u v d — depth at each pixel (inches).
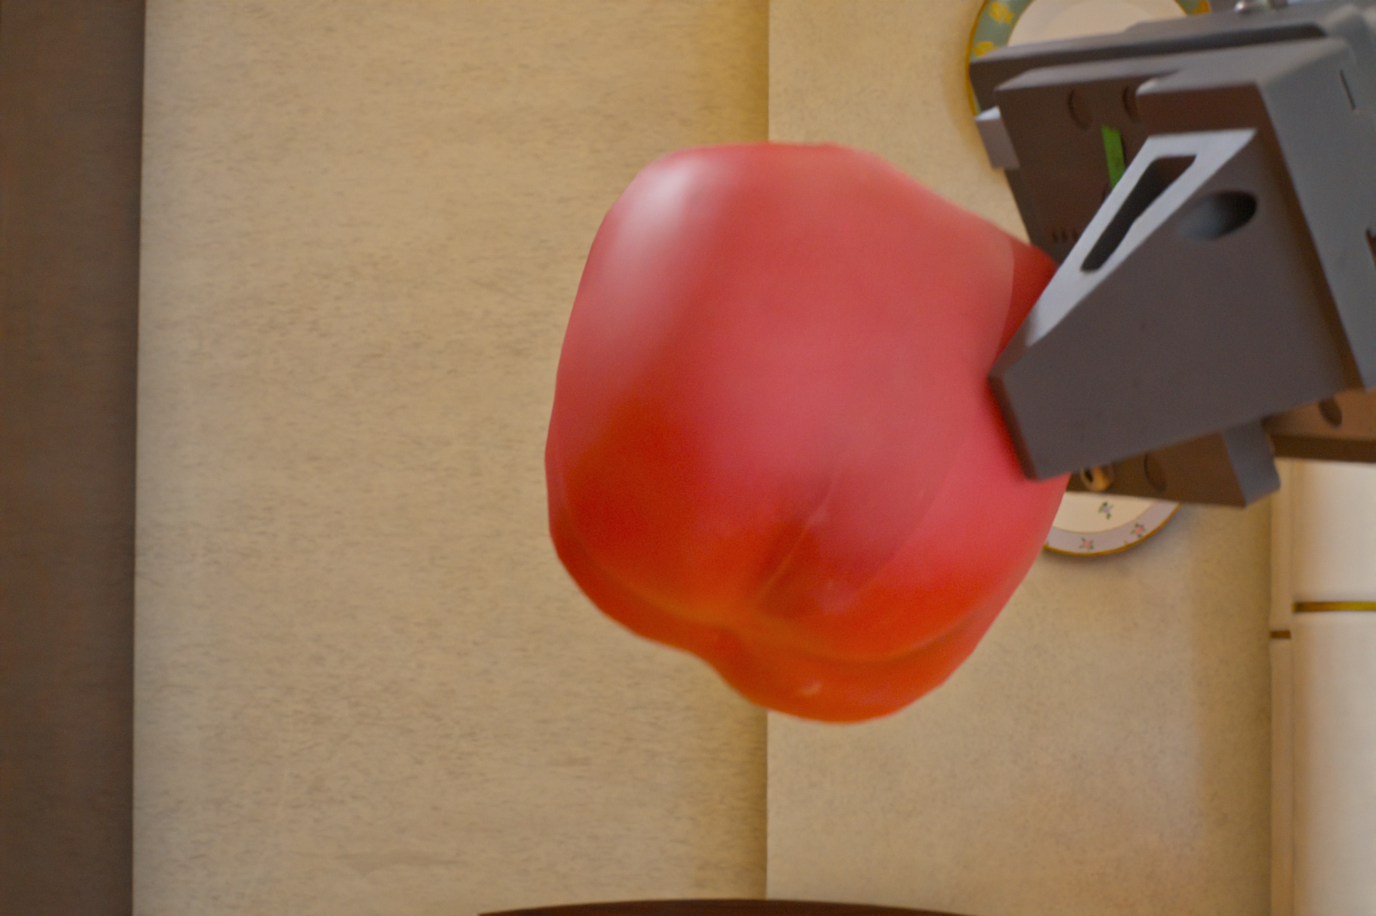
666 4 145.29
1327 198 18.82
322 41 147.38
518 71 146.02
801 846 137.26
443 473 145.28
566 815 143.51
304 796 145.19
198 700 146.15
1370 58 19.81
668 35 145.19
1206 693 135.35
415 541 145.25
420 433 145.54
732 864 142.35
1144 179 19.58
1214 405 19.21
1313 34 19.82
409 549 145.26
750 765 142.53
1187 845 135.04
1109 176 21.09
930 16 138.83
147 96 148.36
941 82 138.58
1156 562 136.00
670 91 145.00
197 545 146.62
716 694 142.95
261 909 145.12
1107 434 19.32
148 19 148.60
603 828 143.24
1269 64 18.93
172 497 146.93
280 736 145.52
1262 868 134.54
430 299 145.88
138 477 147.22
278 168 147.26
